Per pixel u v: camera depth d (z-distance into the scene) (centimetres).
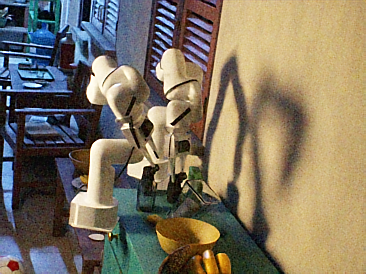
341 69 190.0
